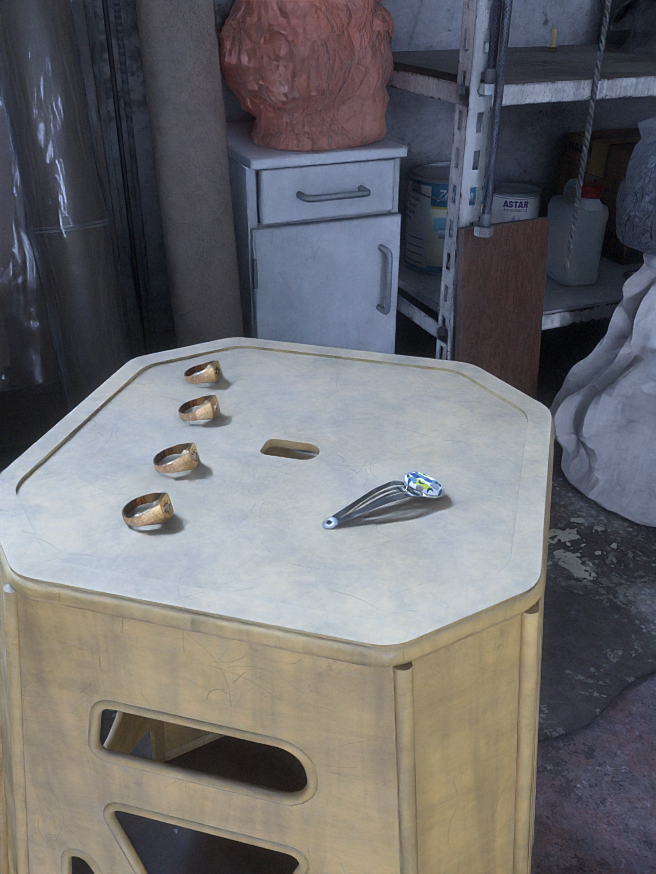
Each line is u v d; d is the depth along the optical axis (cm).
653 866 72.7
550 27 163.2
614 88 119.6
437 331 129.9
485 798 38.3
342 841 37.0
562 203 141.9
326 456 44.6
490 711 36.4
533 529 38.6
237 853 73.9
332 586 35.3
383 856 36.7
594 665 93.8
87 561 36.7
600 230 140.4
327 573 36.1
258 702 35.0
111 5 131.6
